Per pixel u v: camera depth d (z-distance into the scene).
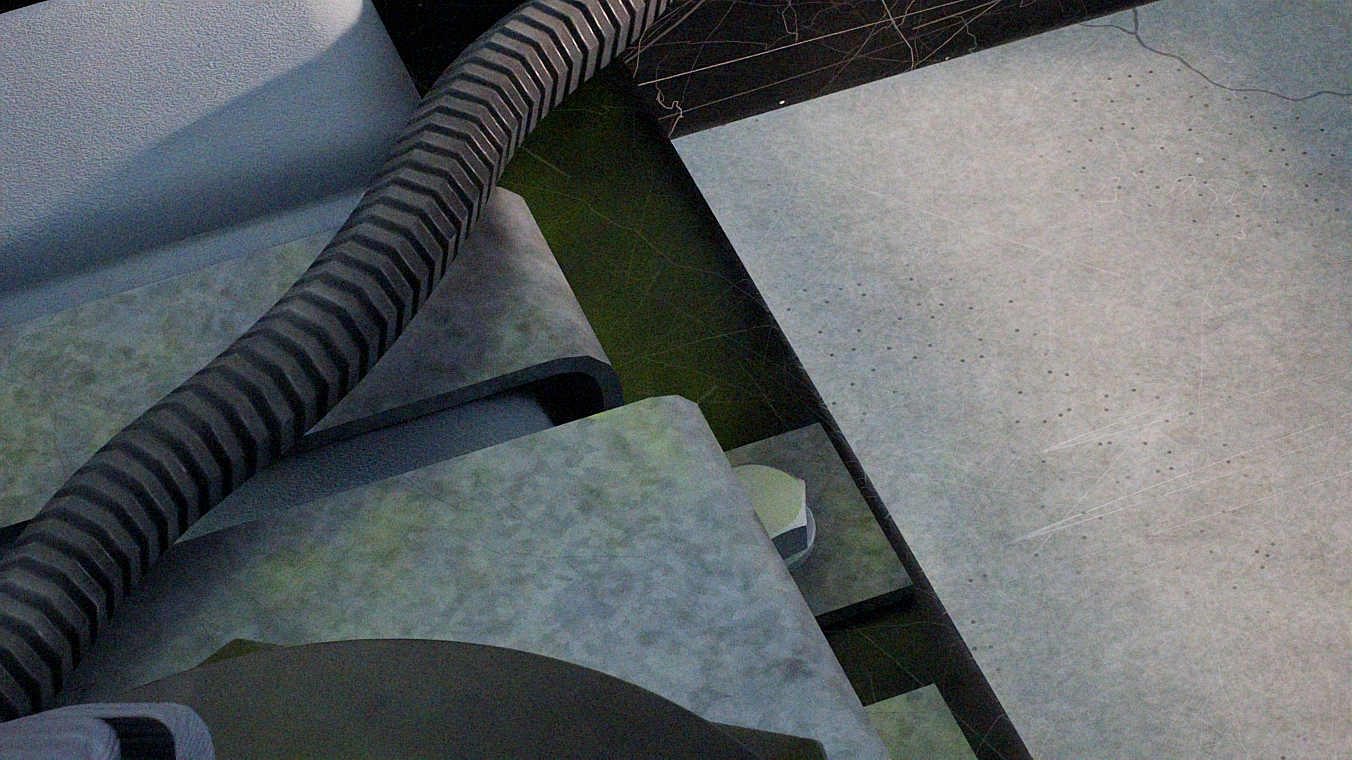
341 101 0.538
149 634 0.452
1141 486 1.239
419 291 0.488
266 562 0.460
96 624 0.444
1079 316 1.303
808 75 0.793
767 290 1.324
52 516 0.445
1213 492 1.234
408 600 0.453
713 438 0.476
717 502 0.463
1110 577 1.209
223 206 0.525
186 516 0.457
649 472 0.467
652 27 0.767
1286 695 1.165
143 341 0.503
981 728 0.538
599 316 0.610
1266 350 1.283
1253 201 1.342
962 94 1.399
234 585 0.457
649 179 0.635
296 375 0.467
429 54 0.665
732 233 1.348
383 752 0.248
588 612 0.450
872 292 1.320
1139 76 1.400
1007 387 1.279
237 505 0.482
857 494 0.571
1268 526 1.221
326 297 0.476
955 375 1.285
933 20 0.795
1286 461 1.242
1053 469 1.248
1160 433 1.257
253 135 0.533
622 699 0.253
